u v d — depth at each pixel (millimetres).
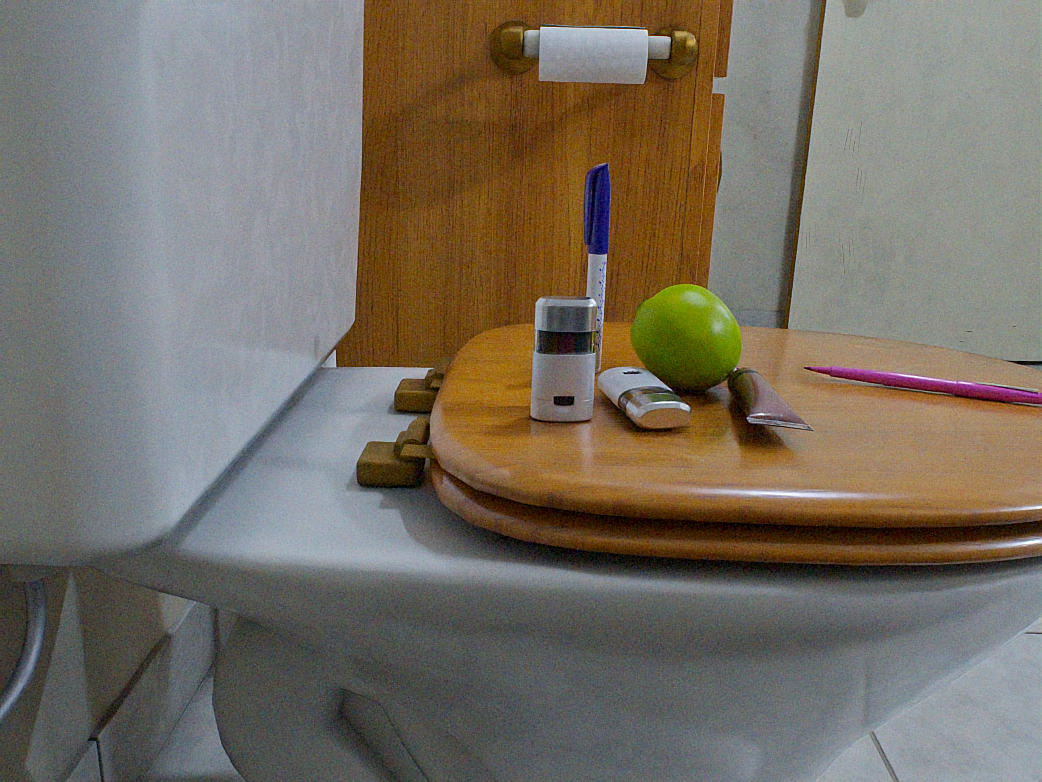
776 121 2310
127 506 403
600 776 610
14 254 356
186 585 485
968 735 945
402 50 955
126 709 805
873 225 2258
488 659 501
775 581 460
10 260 357
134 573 491
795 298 2308
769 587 458
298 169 586
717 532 453
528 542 489
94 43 338
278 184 544
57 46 333
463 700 564
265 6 498
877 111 2176
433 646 497
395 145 984
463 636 484
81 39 335
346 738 642
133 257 371
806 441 507
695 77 956
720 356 560
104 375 379
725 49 973
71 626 720
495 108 970
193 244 418
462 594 464
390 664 538
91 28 336
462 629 479
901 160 2212
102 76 343
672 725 545
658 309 566
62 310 365
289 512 515
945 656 513
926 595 469
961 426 539
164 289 392
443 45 952
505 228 1007
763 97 2293
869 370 613
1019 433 530
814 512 440
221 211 451
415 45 953
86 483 392
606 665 495
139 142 362
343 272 752
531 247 1013
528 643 484
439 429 521
